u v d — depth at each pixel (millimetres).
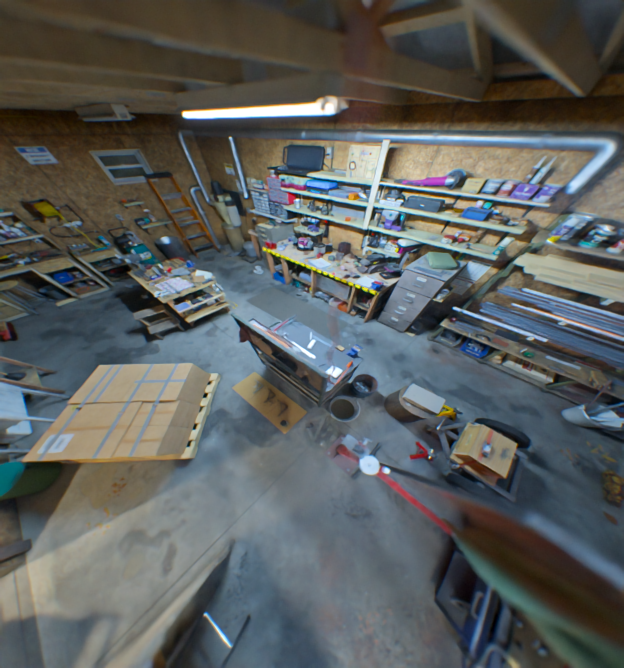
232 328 3140
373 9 142
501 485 1770
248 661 1182
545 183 1585
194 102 1174
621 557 1475
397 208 2141
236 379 2505
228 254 4957
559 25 515
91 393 1818
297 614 1297
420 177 2042
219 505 1669
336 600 1336
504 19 379
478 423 1962
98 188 3255
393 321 3000
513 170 1638
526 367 2464
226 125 3040
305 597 1344
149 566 1436
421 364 2675
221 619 1283
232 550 1492
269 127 2648
